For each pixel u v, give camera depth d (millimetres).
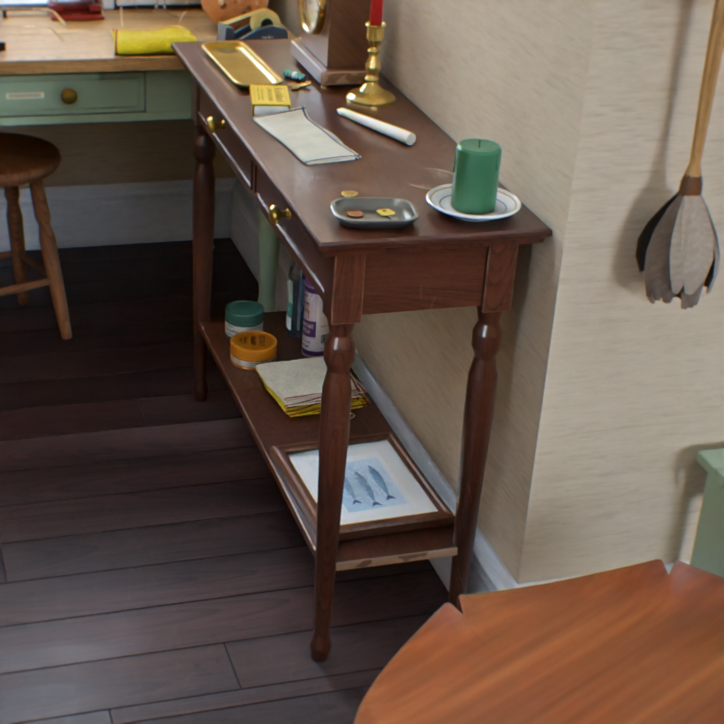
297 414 2932
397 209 2285
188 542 2879
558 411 2386
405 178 2421
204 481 3077
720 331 2409
